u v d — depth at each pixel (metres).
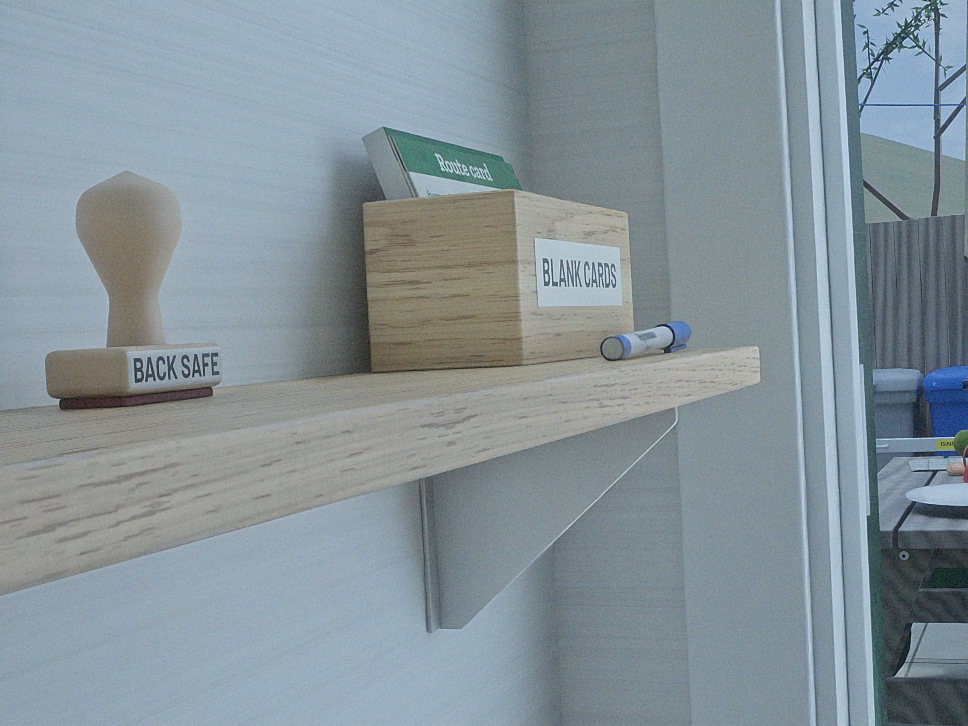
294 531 0.595
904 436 5.528
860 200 0.987
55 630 0.451
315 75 0.628
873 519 0.988
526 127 0.878
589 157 0.871
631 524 0.871
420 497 0.711
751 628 0.830
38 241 0.452
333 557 0.625
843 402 0.864
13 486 0.216
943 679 2.793
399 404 0.346
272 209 0.589
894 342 6.056
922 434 6.030
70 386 0.405
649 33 0.854
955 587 3.994
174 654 0.511
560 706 0.891
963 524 2.636
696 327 0.835
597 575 0.881
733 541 0.832
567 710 0.891
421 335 0.625
